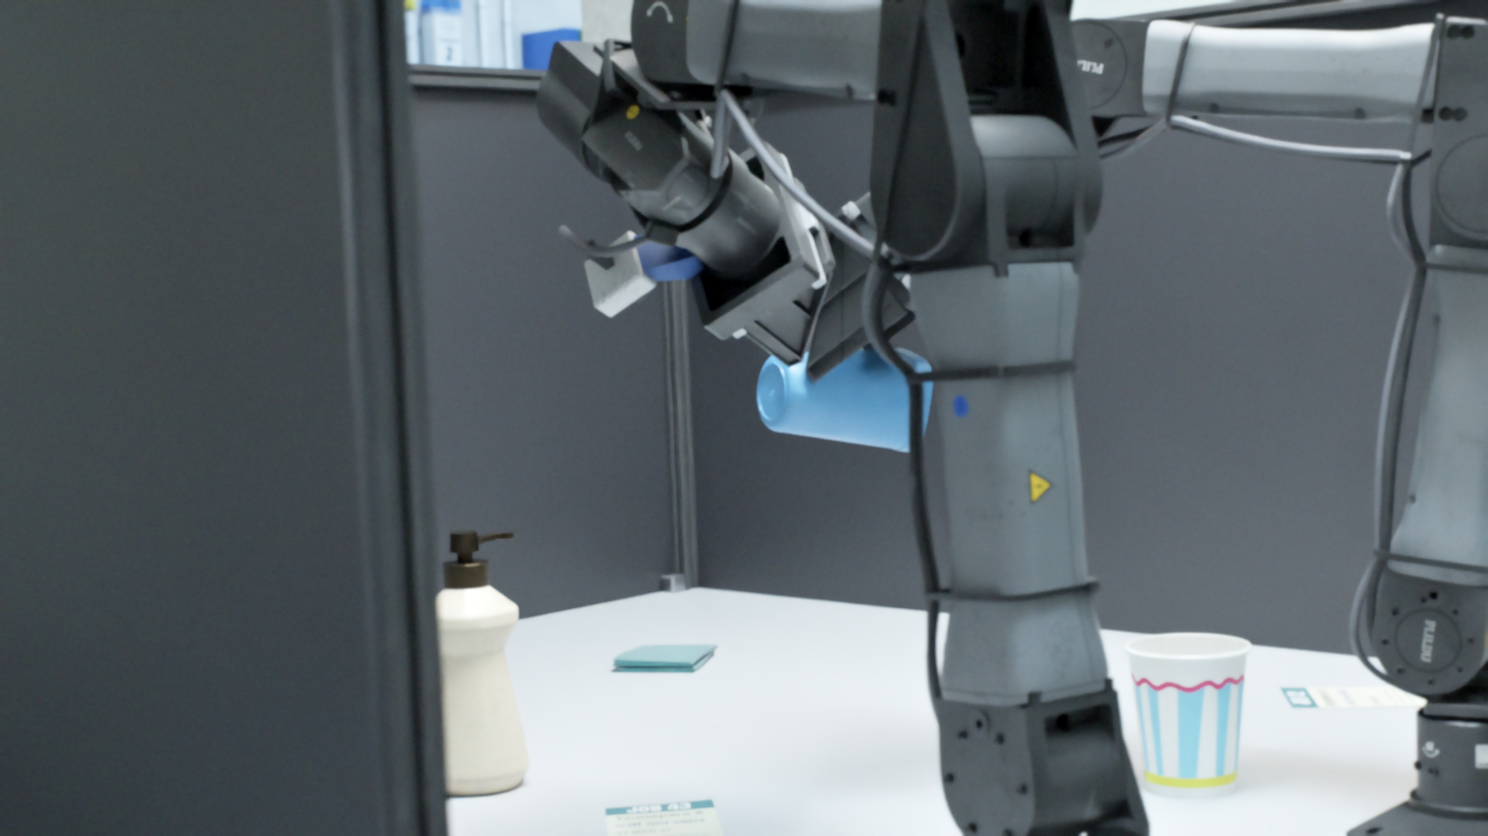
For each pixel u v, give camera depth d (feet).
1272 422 5.849
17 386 2.336
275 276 1.977
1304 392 5.774
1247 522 5.929
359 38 1.898
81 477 2.255
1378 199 5.579
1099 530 6.274
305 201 1.934
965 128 2.930
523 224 6.912
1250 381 5.886
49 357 2.282
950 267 3.007
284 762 2.033
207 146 2.037
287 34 1.932
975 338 2.974
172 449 2.126
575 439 7.099
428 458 1.965
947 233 2.933
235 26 1.988
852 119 6.801
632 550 7.304
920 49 2.949
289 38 1.930
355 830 1.961
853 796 4.455
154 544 2.164
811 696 5.506
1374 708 5.085
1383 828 3.926
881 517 6.854
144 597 2.186
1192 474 6.039
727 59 3.423
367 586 1.919
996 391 2.973
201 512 2.098
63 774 2.336
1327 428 5.735
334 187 1.902
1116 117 4.355
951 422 3.039
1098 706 3.064
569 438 7.079
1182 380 6.036
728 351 7.268
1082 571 3.040
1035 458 2.993
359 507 1.915
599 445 7.180
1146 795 4.362
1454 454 3.925
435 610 1.975
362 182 1.907
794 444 7.092
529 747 5.049
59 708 2.330
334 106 1.892
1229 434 5.945
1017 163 2.968
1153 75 4.122
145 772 2.214
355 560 1.926
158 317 2.123
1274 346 5.825
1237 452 5.932
